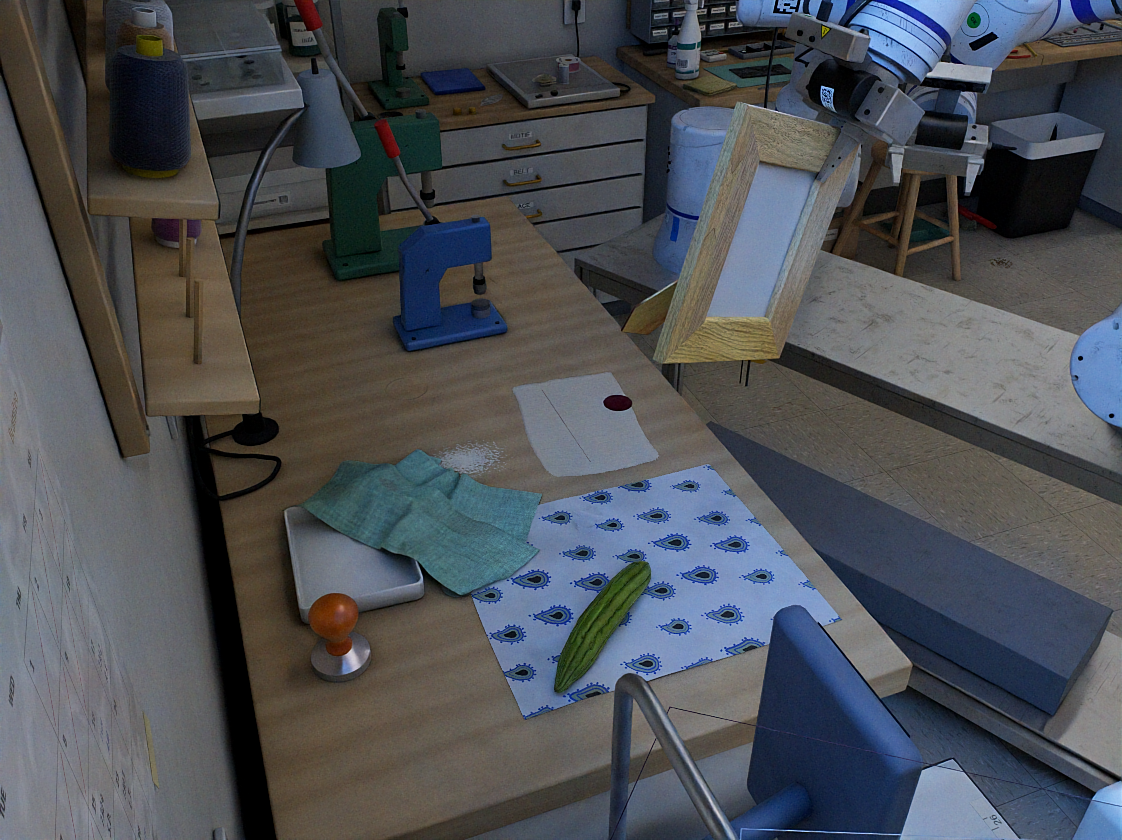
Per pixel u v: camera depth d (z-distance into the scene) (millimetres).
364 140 1621
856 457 2748
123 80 562
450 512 1192
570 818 960
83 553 438
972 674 1940
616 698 401
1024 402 1655
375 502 1174
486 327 1535
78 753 347
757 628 1052
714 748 966
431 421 1361
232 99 1156
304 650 1032
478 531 1168
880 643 1036
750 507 1212
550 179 2969
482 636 1046
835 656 656
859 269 2046
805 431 2847
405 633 1050
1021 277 3604
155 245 824
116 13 664
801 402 2965
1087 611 1935
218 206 584
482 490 1237
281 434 1338
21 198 490
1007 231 3852
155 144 579
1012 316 1887
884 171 3974
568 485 1248
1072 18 1424
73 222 560
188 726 689
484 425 1353
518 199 2967
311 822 873
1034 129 3894
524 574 1119
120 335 625
